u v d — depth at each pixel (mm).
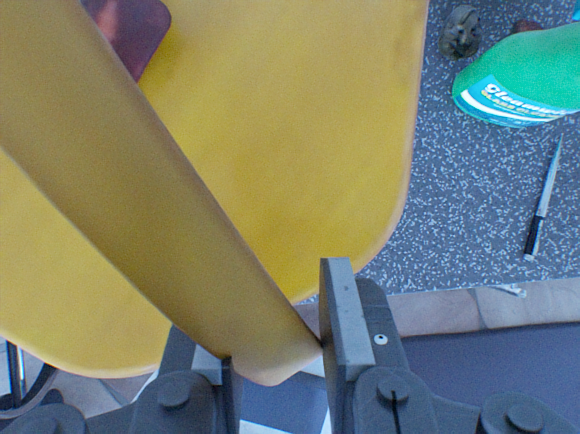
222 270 70
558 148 523
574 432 70
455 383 1422
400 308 1420
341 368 83
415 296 1422
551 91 408
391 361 89
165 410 73
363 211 172
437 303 1424
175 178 60
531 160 529
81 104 52
